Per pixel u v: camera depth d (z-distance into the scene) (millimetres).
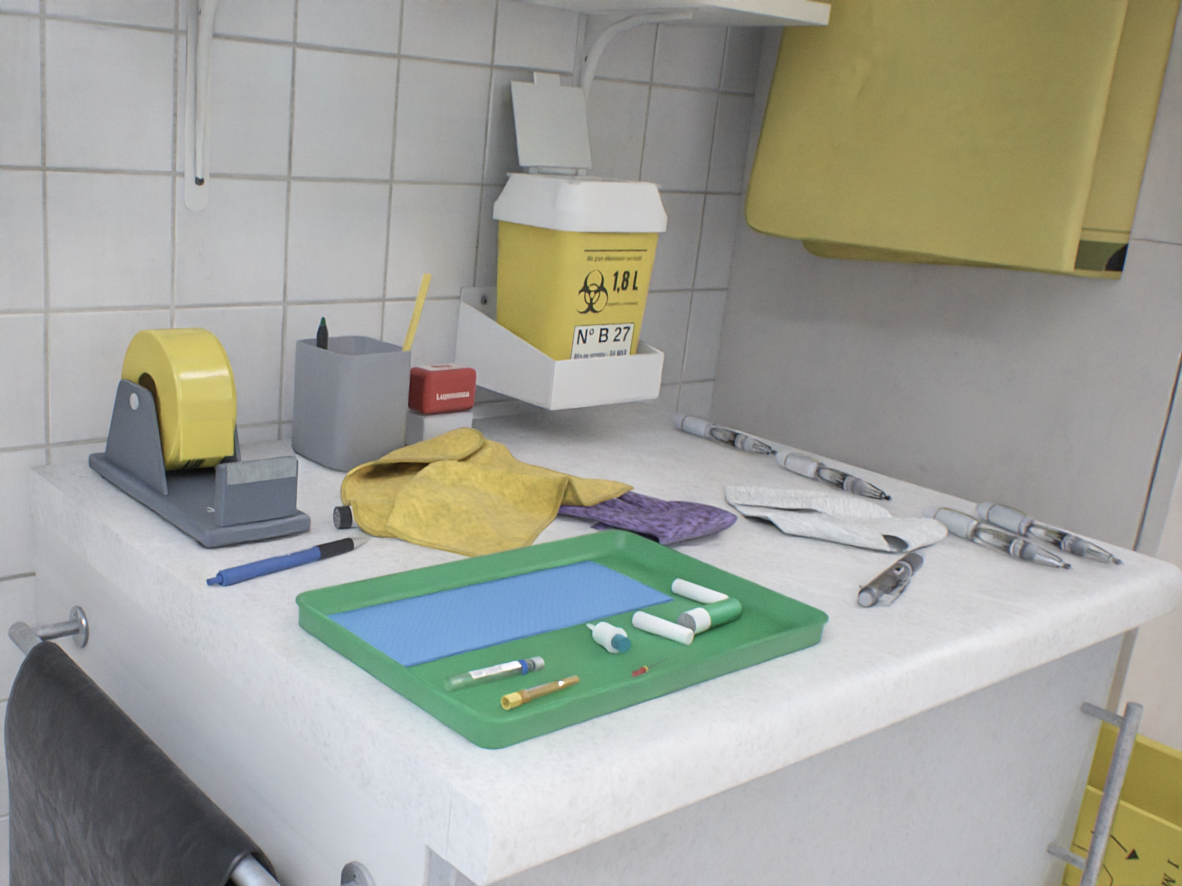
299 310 1109
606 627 721
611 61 1250
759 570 884
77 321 988
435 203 1166
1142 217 1078
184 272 1032
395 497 978
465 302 1216
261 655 708
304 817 697
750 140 1400
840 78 1175
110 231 984
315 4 1038
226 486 832
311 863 696
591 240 1114
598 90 1250
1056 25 1024
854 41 1164
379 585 766
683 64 1311
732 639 751
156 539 855
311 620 713
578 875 647
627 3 1100
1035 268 1048
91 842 767
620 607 784
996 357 1198
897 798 840
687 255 1394
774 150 1230
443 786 576
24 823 876
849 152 1173
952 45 1096
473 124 1168
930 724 840
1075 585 903
